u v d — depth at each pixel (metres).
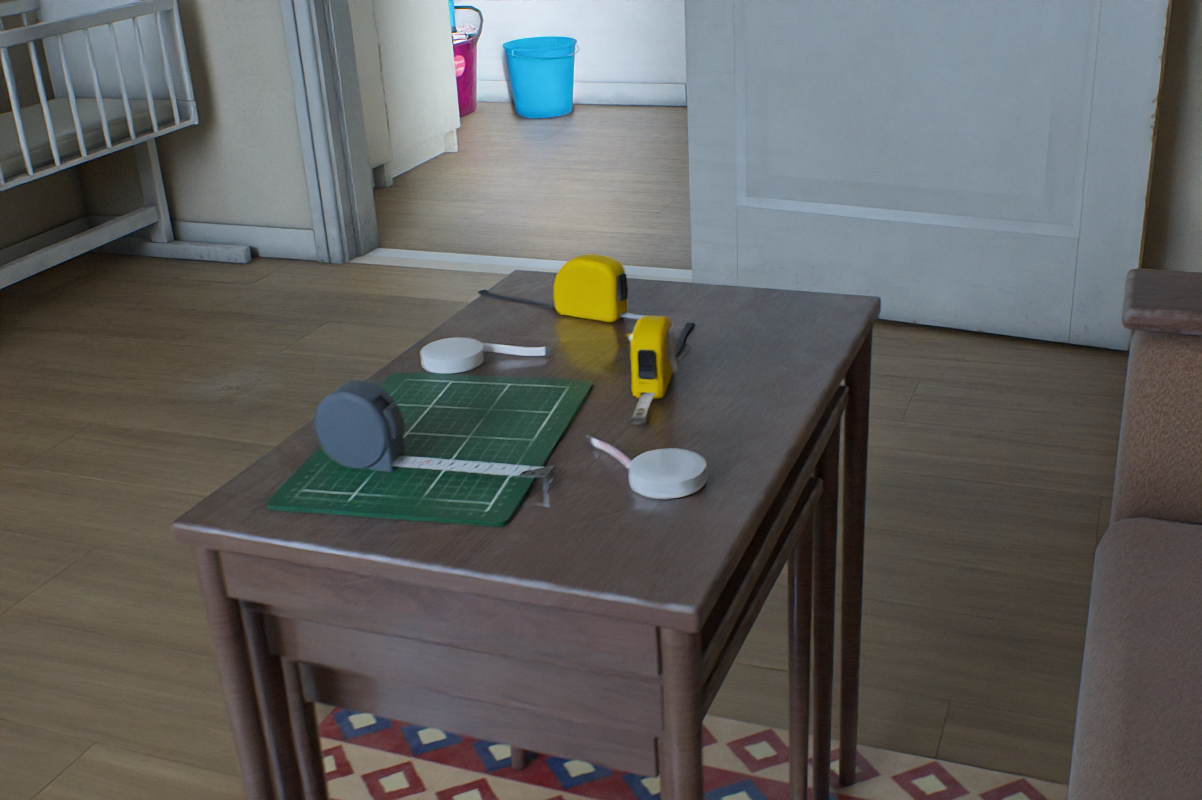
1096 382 2.415
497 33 5.021
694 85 2.754
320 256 3.339
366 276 3.220
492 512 0.890
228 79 3.252
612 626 0.814
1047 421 2.277
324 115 3.186
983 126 2.496
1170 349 1.143
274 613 0.964
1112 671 0.976
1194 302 1.136
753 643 1.723
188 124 3.198
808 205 2.735
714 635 0.882
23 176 2.748
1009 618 1.743
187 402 2.562
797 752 1.349
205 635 1.811
